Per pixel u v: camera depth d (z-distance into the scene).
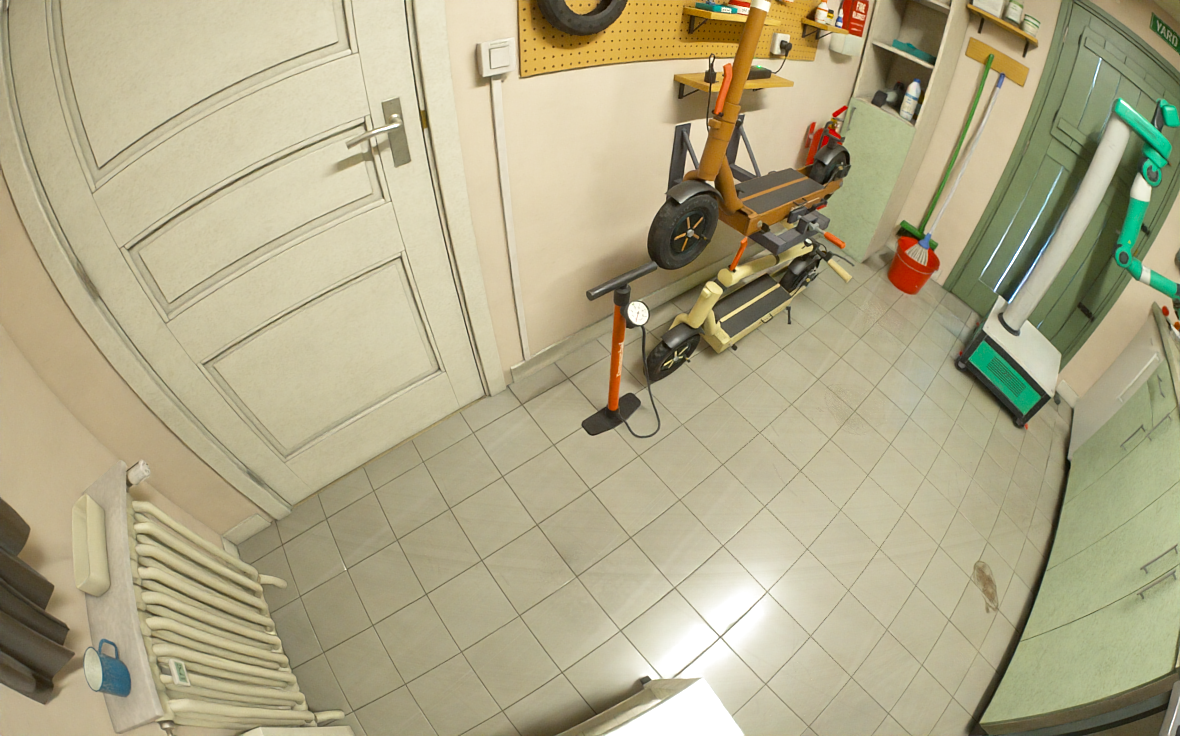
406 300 1.112
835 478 1.427
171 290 0.618
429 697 0.936
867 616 1.108
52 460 0.364
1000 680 0.864
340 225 0.844
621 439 1.506
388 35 0.629
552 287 1.446
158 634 0.430
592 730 0.766
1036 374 1.400
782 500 1.375
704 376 1.695
